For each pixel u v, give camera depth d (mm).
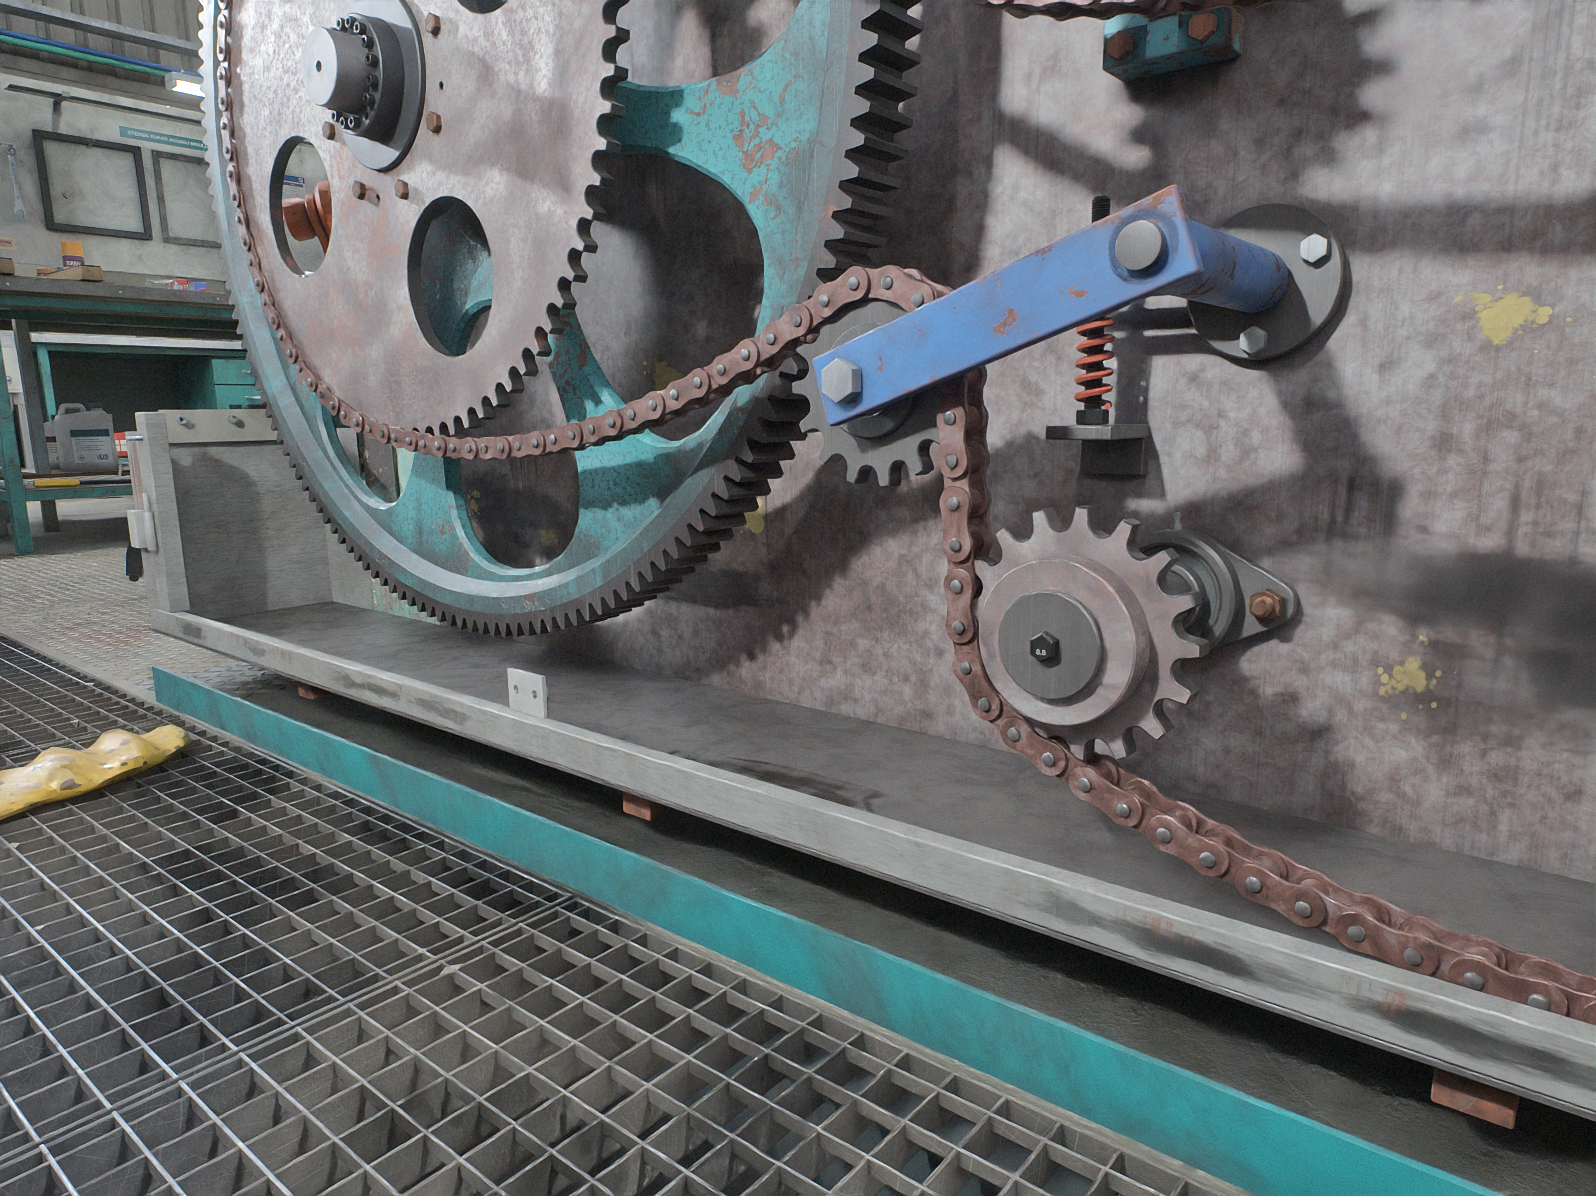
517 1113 678
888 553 1103
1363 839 826
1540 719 754
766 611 1231
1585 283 699
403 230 1189
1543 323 716
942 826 860
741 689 1279
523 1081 679
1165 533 875
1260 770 889
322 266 1319
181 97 6248
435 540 1405
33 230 3668
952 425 758
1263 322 816
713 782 878
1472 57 719
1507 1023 524
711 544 1112
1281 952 592
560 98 985
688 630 1323
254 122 1373
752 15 1107
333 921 891
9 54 5807
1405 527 790
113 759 1208
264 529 1815
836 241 900
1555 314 712
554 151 1002
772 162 940
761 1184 582
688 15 1163
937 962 807
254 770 1266
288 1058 708
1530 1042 519
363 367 1293
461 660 1454
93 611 2301
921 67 989
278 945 855
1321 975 579
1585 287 699
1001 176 955
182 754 1334
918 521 1073
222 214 1616
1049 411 961
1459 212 737
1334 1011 578
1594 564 720
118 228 3868
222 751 1342
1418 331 764
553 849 951
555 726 1023
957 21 958
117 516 4481
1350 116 771
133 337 5671
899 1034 715
